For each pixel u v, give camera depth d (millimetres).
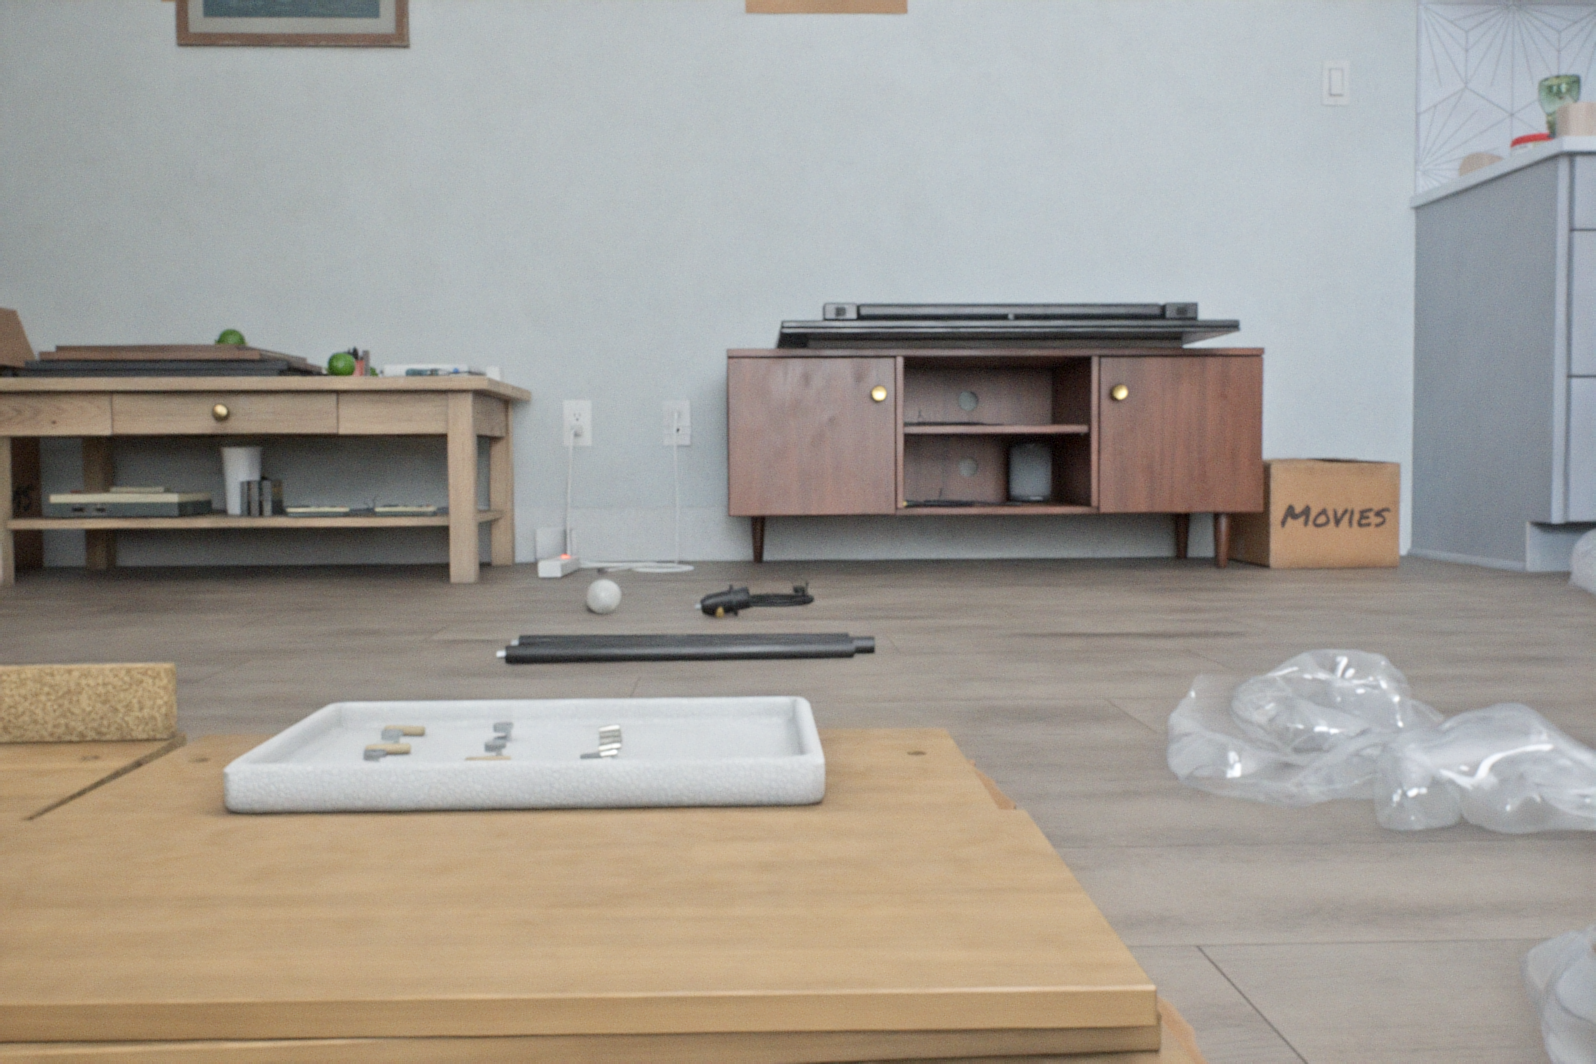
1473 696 1429
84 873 657
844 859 673
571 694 1474
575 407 3394
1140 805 988
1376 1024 604
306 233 3356
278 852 691
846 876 645
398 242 3365
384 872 656
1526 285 2965
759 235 3397
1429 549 3394
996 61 3400
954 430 3025
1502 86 3444
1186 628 2013
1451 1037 590
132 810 839
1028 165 3414
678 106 3376
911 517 3427
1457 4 3431
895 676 1583
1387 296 3461
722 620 2149
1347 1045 583
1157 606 2315
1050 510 3037
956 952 545
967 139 3405
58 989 512
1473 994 637
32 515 3250
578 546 3400
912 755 982
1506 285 3043
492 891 626
